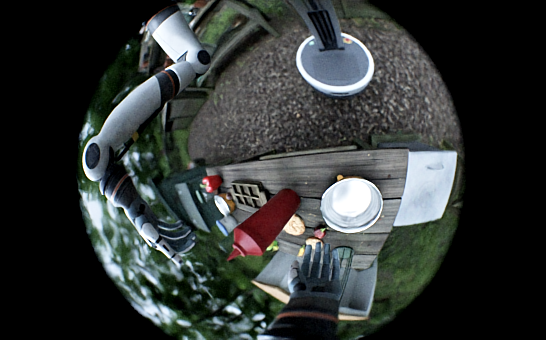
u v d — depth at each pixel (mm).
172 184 967
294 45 618
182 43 77
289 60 727
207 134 1986
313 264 161
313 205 290
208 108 1715
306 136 946
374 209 161
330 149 618
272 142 1176
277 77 871
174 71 106
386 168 153
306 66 502
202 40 1219
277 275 585
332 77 452
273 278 578
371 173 178
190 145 2923
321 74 480
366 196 189
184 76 132
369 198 185
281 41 647
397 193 142
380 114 506
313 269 146
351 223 204
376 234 189
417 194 173
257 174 379
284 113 985
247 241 171
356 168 197
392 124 463
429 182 120
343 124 725
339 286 72
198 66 150
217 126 1685
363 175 191
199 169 1270
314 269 145
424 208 137
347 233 248
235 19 378
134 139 89
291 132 1016
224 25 769
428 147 156
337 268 124
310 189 281
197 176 1243
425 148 167
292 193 303
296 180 298
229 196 499
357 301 351
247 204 455
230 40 604
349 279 698
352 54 298
